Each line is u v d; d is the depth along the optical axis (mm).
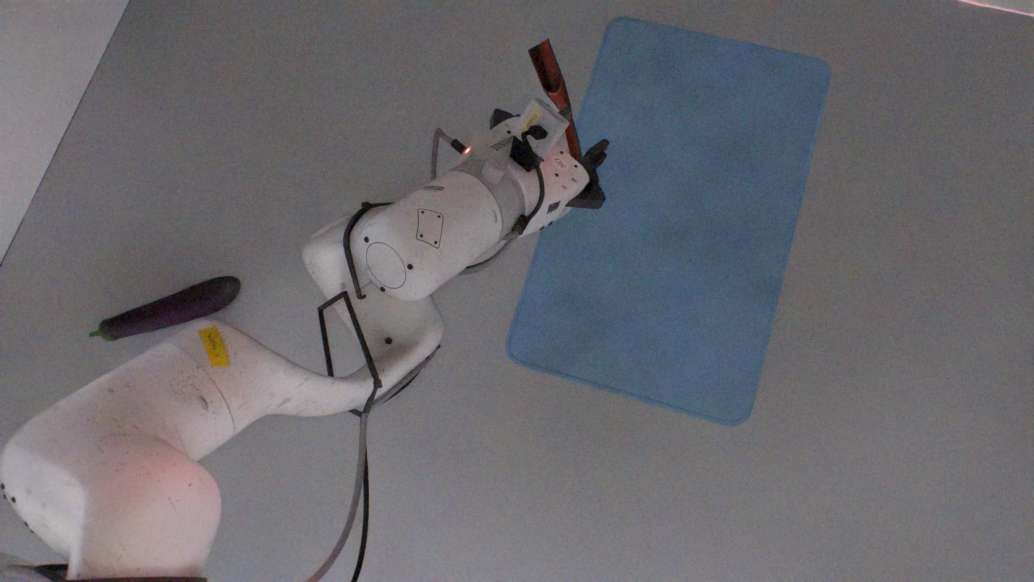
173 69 1219
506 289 1076
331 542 1007
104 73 1228
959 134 1078
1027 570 927
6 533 1047
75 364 1103
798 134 1097
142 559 428
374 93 1176
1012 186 1052
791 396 1005
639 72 1145
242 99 1194
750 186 1083
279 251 1121
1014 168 1059
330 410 595
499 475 1011
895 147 1082
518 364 1045
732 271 1053
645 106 1130
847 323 1023
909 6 1137
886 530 953
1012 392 982
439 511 1005
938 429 978
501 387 1041
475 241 613
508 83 1161
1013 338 1000
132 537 423
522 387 1038
